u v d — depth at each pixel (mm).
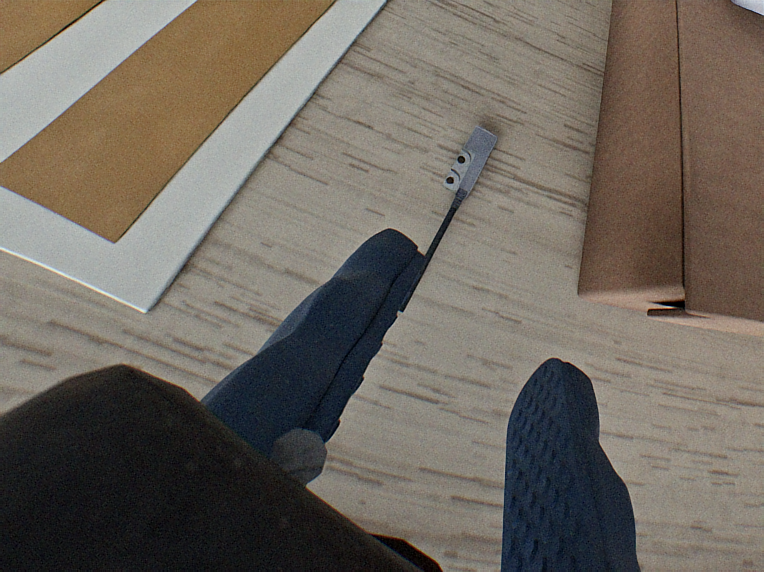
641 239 125
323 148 148
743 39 164
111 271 100
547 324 143
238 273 115
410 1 203
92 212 105
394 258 79
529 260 154
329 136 151
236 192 126
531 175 175
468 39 204
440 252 144
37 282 93
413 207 149
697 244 101
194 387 95
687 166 115
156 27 143
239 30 156
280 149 141
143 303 99
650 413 136
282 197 133
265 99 146
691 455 132
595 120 206
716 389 150
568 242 164
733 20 169
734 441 140
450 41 199
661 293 106
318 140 149
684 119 126
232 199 126
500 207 162
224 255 116
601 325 149
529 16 229
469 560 96
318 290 59
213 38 150
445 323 131
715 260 101
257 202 129
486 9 220
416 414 113
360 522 92
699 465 131
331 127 154
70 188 105
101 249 101
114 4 140
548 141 188
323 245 130
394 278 75
